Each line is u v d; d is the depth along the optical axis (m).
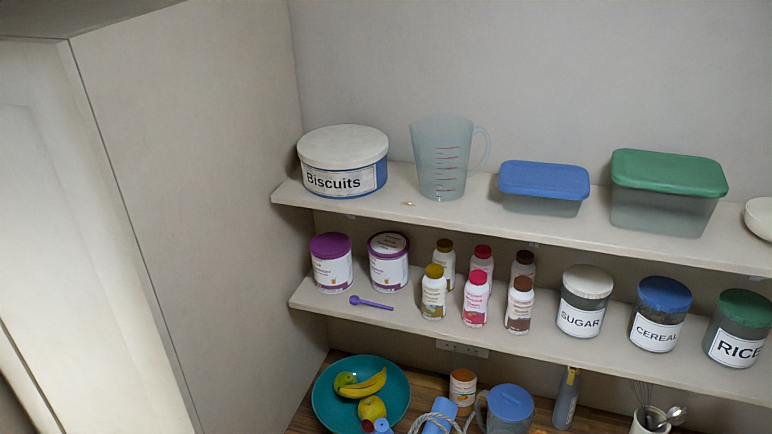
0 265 0.933
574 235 0.964
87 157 0.707
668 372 1.066
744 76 0.929
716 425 1.354
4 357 1.107
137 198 0.783
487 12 1.007
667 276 1.178
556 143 1.099
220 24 0.913
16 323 1.027
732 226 0.974
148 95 0.775
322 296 1.293
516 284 1.106
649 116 1.014
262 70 1.063
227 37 0.937
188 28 0.837
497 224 1.002
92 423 1.157
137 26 0.736
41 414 1.202
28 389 1.153
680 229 0.970
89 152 0.700
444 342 1.467
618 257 1.191
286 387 1.393
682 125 1.003
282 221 1.239
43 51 0.634
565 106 1.054
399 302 1.267
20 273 0.926
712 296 1.169
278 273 1.257
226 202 1.007
